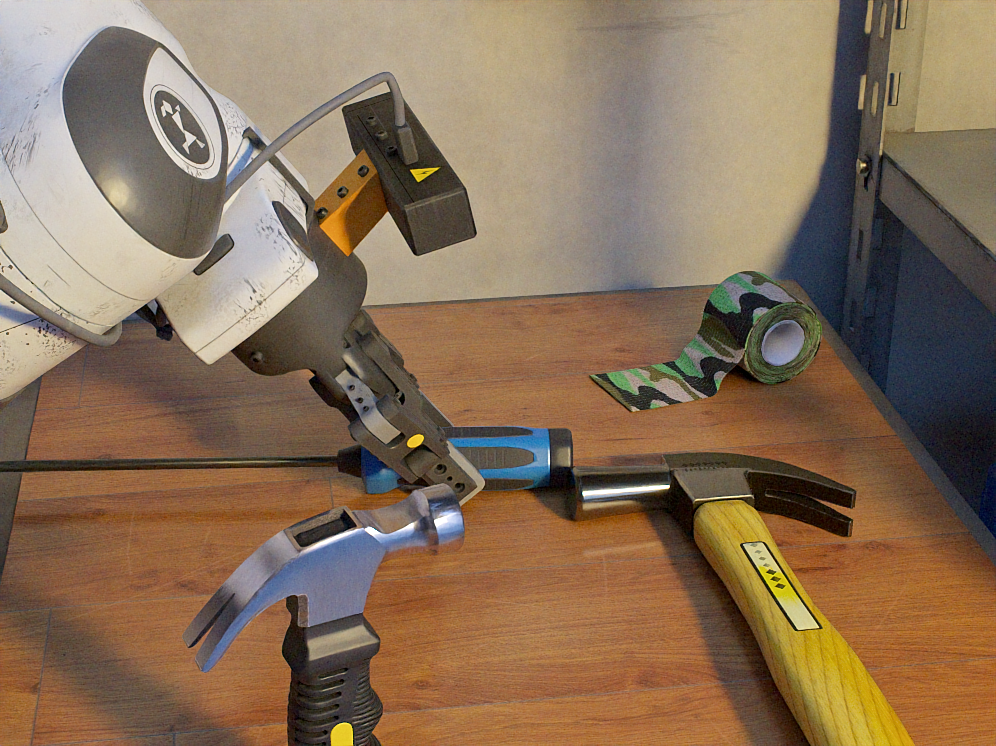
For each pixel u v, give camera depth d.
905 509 0.880
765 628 0.741
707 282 1.177
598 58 1.095
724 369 0.992
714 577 0.823
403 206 0.745
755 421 0.966
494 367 1.028
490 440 0.881
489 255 1.144
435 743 0.712
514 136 1.110
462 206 0.751
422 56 1.078
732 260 1.172
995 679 0.750
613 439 0.947
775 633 0.733
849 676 0.699
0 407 0.694
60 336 0.660
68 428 0.960
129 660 0.764
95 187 0.621
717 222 1.158
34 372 0.678
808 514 0.863
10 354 0.658
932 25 1.118
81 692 0.743
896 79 1.131
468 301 1.118
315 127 1.088
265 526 0.866
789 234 1.170
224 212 0.741
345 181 0.801
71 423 0.965
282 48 1.063
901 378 1.234
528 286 1.159
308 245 0.741
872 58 1.081
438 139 1.103
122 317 0.674
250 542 0.852
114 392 1.000
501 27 1.077
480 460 0.879
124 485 0.903
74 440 0.947
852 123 1.141
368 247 1.129
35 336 0.654
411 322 1.087
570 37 1.086
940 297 1.209
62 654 0.768
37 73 0.642
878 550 0.845
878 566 0.832
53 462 0.886
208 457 0.890
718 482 0.854
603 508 0.857
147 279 0.651
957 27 1.121
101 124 0.626
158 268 0.648
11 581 0.821
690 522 0.844
